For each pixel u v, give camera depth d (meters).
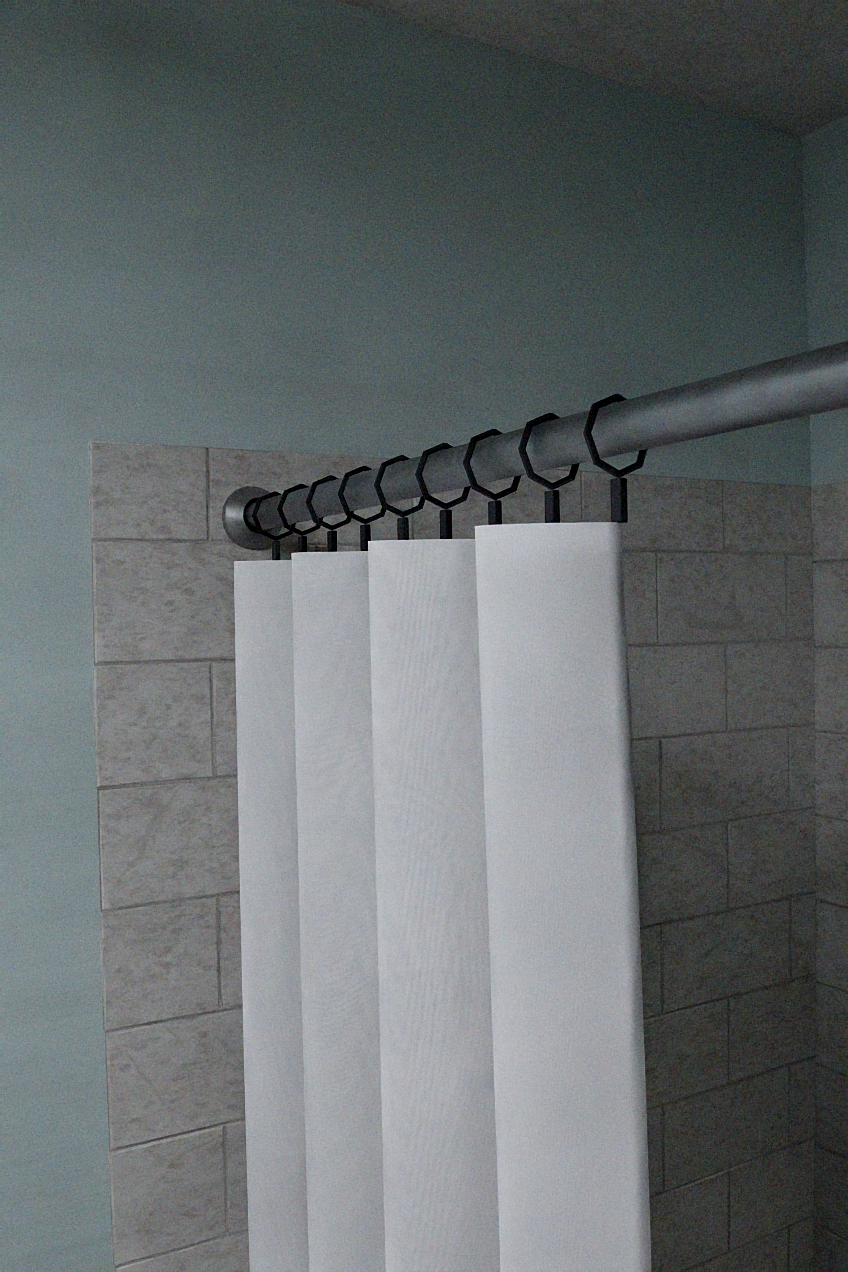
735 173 1.274
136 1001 0.922
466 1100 0.634
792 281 1.320
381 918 0.631
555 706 0.532
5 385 0.877
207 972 0.953
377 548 0.627
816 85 1.196
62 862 0.899
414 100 1.062
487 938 0.639
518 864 0.531
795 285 1.323
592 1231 0.536
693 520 1.231
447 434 1.080
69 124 0.900
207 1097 0.953
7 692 0.878
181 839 0.943
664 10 1.043
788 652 1.306
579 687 0.535
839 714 1.298
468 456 0.630
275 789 0.819
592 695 0.537
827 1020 1.318
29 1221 0.883
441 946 0.631
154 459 0.931
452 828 0.632
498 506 0.637
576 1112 0.535
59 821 0.898
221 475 0.960
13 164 0.878
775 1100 1.299
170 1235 0.935
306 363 1.006
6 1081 0.875
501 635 0.530
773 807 1.294
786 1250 1.311
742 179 1.280
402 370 1.055
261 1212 0.818
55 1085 0.895
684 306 1.233
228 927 0.963
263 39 0.984
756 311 1.290
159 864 0.933
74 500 0.904
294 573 0.725
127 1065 0.918
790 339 1.318
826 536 1.309
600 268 1.174
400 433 1.054
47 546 0.893
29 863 0.886
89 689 0.910
